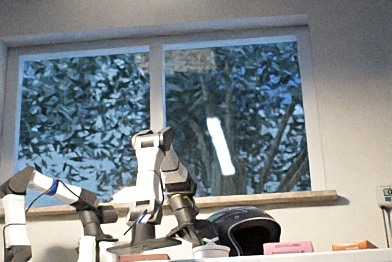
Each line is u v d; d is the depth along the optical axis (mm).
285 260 2519
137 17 3747
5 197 2981
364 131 3405
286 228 3269
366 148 3374
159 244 2401
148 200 2495
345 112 3449
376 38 3578
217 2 3736
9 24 3805
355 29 3607
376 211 3260
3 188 2995
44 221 3385
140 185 2526
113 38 3823
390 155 3350
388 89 3472
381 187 3251
